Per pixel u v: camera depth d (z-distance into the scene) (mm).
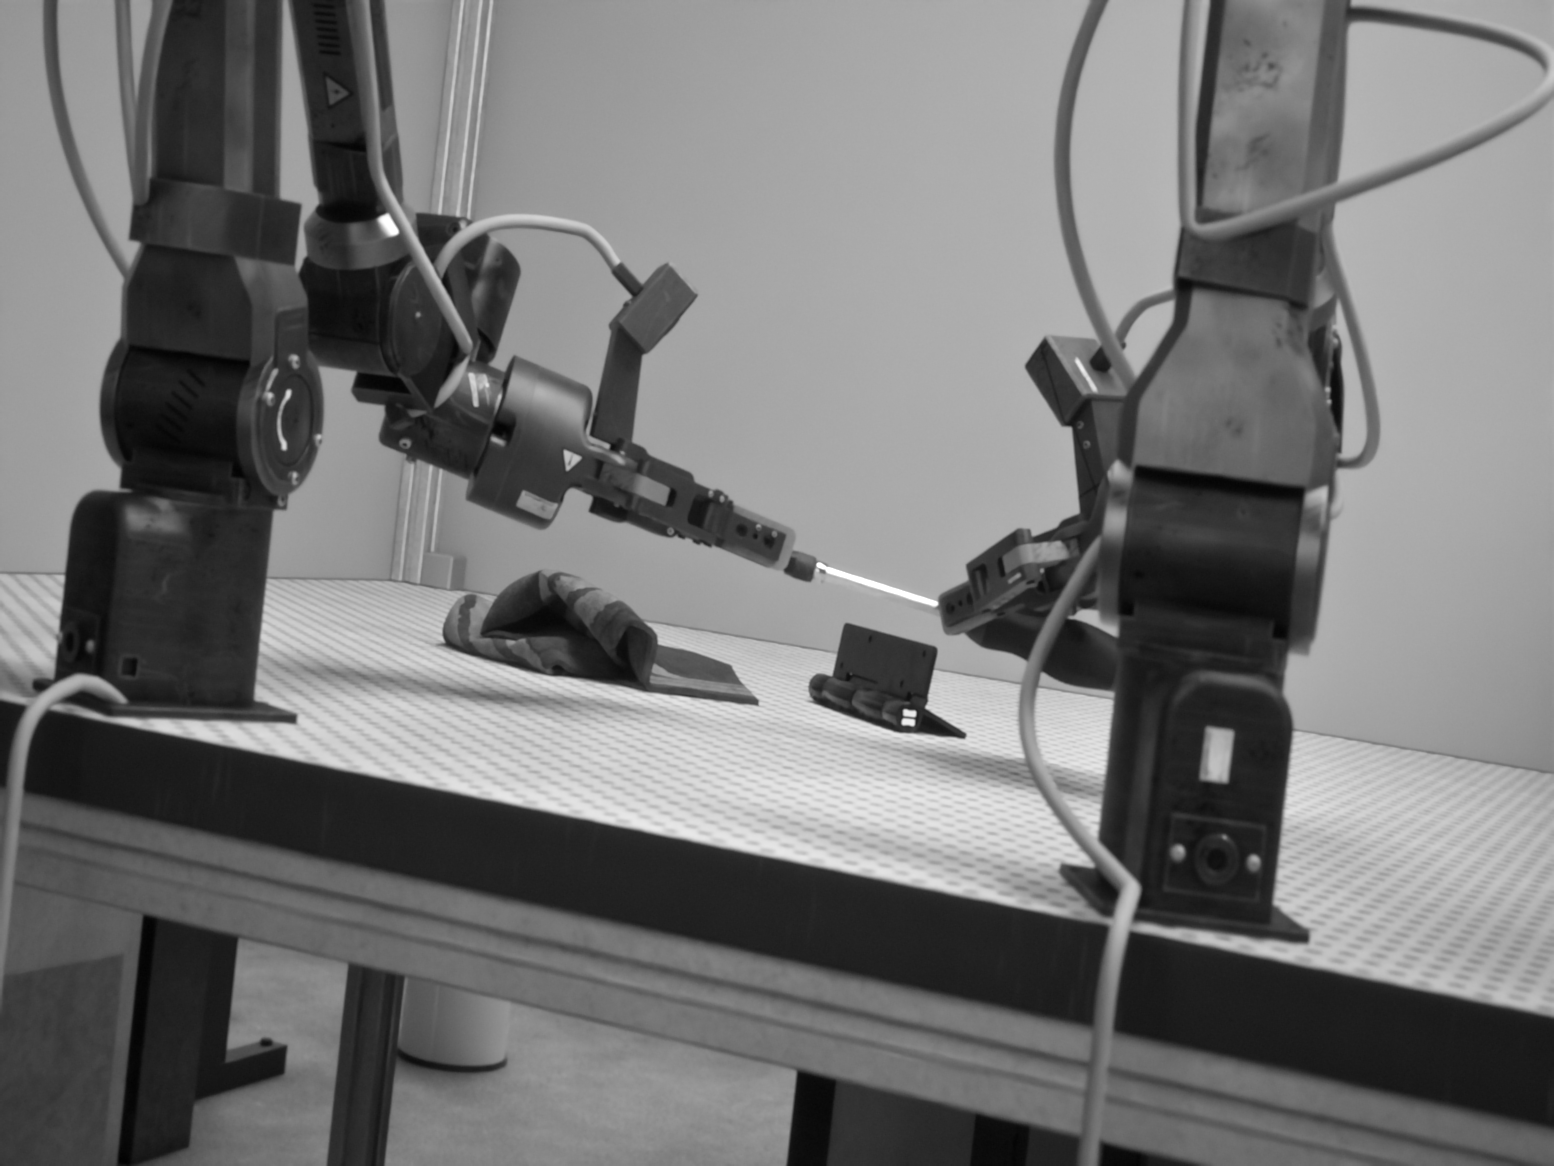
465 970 998
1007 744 1497
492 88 2206
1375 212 1912
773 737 1354
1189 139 927
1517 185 1872
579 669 1536
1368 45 1916
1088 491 1308
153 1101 3203
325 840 1012
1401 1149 866
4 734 1074
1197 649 935
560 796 1018
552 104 2183
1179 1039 878
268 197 1094
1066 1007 893
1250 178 931
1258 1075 877
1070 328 2002
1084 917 897
